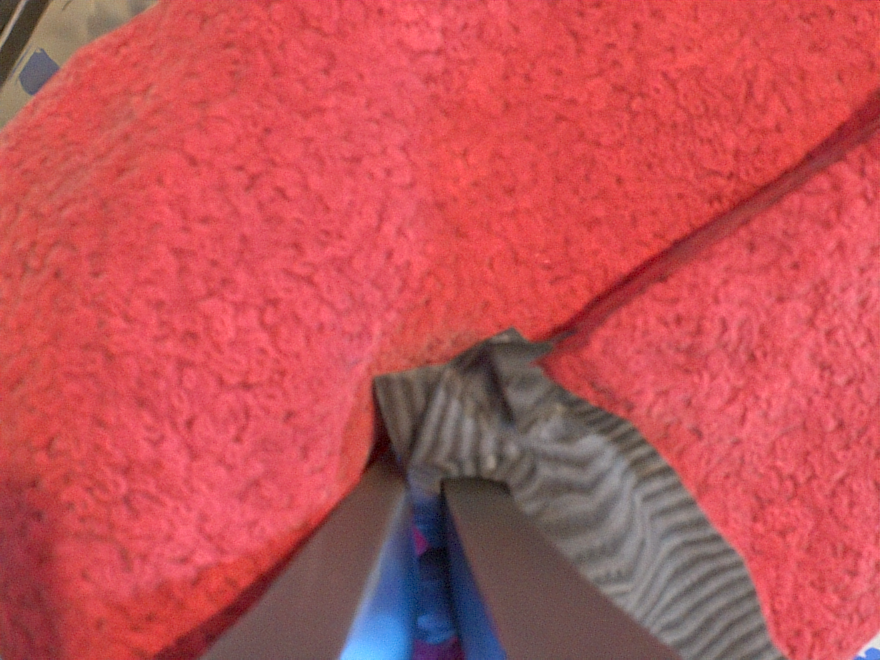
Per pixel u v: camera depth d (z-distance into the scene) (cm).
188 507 7.7
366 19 8.8
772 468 9.0
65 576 7.7
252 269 8.0
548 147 9.7
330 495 8.6
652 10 9.4
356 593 6.8
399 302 8.9
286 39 8.6
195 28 8.8
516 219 9.7
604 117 9.6
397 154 8.9
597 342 8.3
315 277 8.2
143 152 8.5
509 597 6.6
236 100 8.5
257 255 8.1
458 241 9.2
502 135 9.6
